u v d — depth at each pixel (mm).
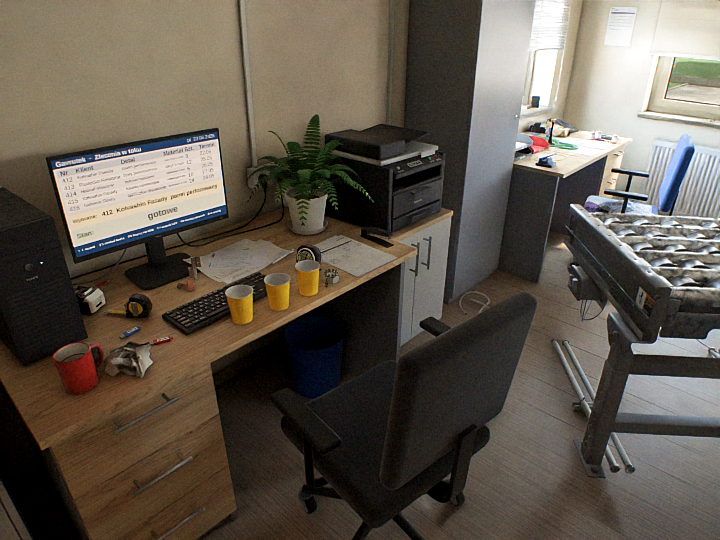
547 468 1844
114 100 1545
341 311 2224
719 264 1725
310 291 1518
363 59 2310
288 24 1939
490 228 2969
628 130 4052
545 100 4061
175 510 1389
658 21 3617
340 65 2215
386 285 1962
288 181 1777
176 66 1660
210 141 1619
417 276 2341
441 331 1506
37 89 1373
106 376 1169
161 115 1678
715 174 3643
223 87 1819
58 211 1526
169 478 1333
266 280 1444
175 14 1598
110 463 1173
